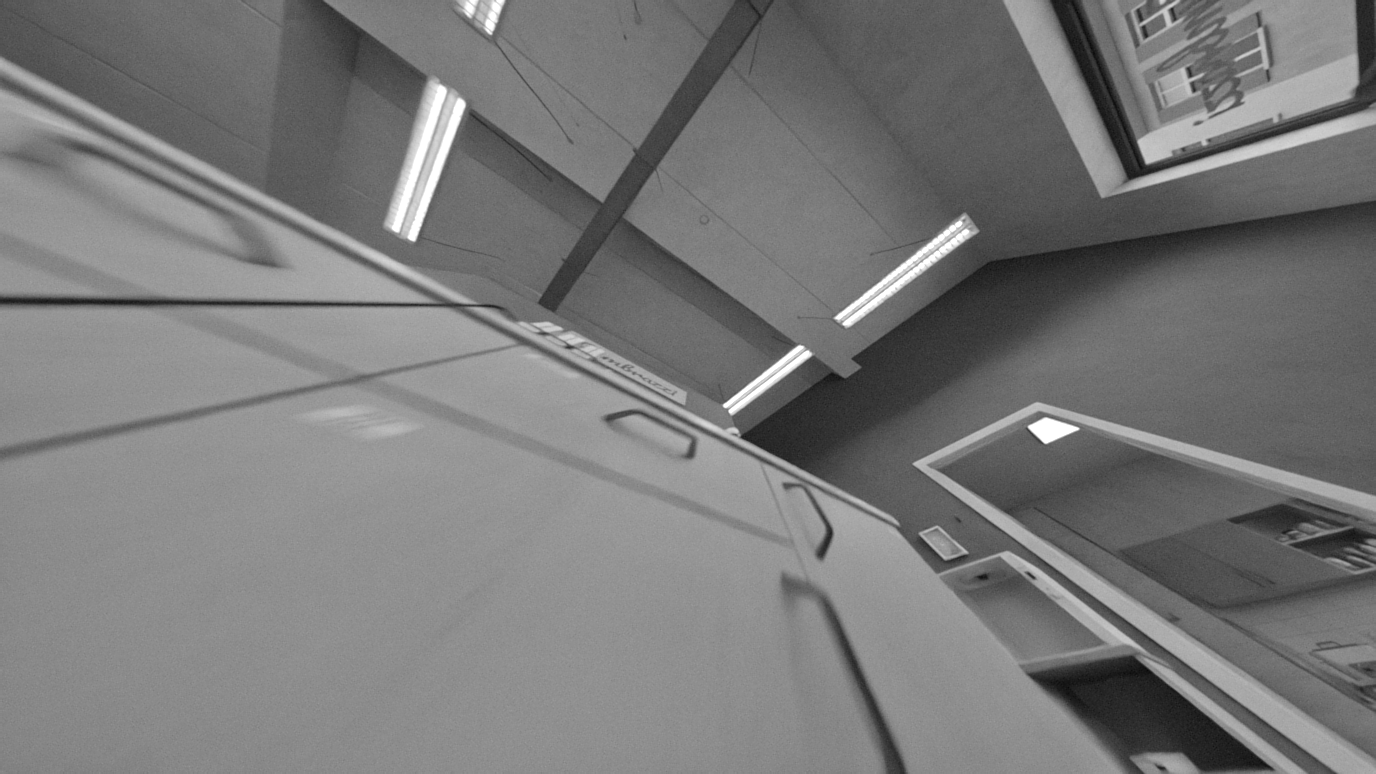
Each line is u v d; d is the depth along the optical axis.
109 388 0.102
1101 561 1.756
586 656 0.115
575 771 0.089
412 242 2.058
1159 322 1.658
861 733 0.154
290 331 0.164
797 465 3.106
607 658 0.118
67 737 0.057
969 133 2.175
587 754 0.094
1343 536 2.210
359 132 2.483
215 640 0.074
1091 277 2.168
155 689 0.065
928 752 0.168
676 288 3.301
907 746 0.164
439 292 0.289
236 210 0.229
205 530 0.088
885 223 2.967
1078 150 1.880
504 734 0.088
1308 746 0.756
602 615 0.131
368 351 0.184
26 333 0.102
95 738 0.058
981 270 3.190
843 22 2.025
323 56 2.116
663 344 3.704
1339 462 0.996
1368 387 1.055
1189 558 2.513
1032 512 2.140
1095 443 3.113
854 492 2.339
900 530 1.877
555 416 0.239
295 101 2.173
